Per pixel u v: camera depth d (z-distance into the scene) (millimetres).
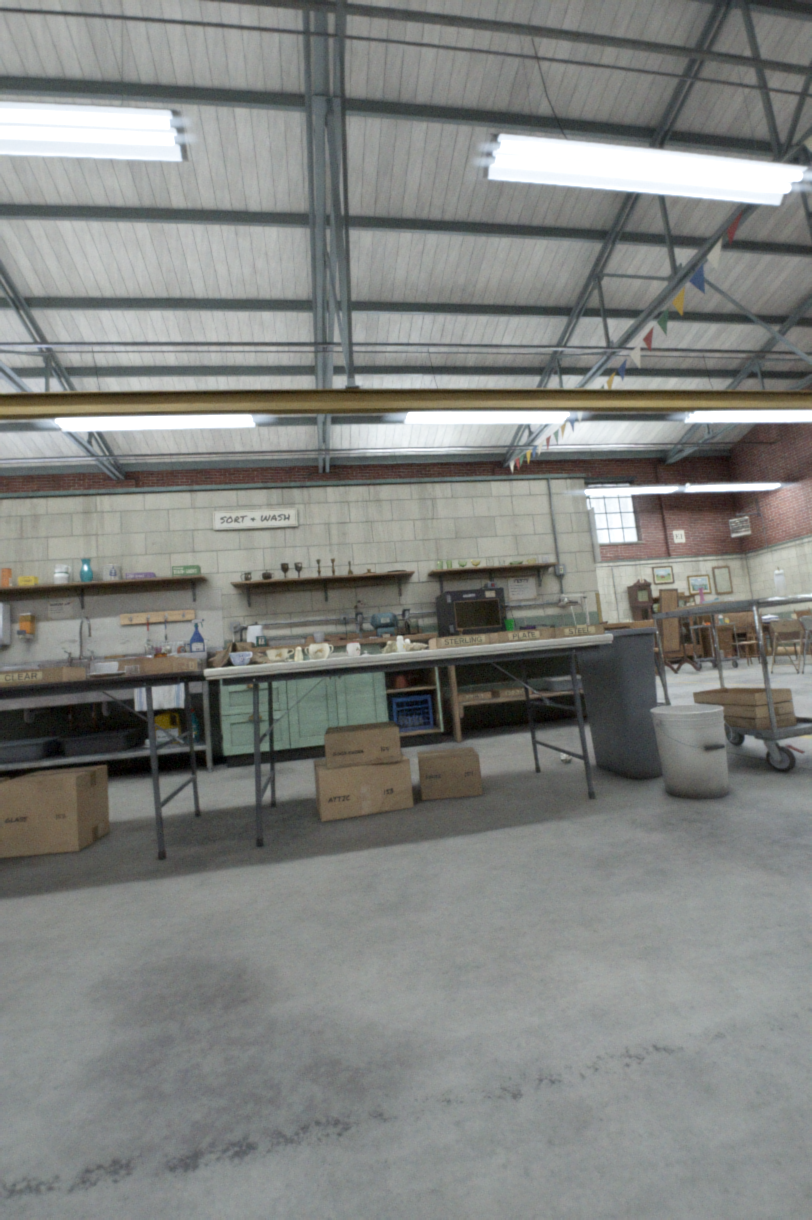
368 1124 781
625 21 5475
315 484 4867
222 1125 799
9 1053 994
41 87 5282
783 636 9679
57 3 4816
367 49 5455
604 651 2733
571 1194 648
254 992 1140
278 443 11100
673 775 2276
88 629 4191
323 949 1295
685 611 2959
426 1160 714
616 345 7641
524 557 5128
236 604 4648
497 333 9168
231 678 2141
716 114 6395
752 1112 736
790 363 10747
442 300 8423
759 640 2507
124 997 1156
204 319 8185
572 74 5866
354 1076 878
